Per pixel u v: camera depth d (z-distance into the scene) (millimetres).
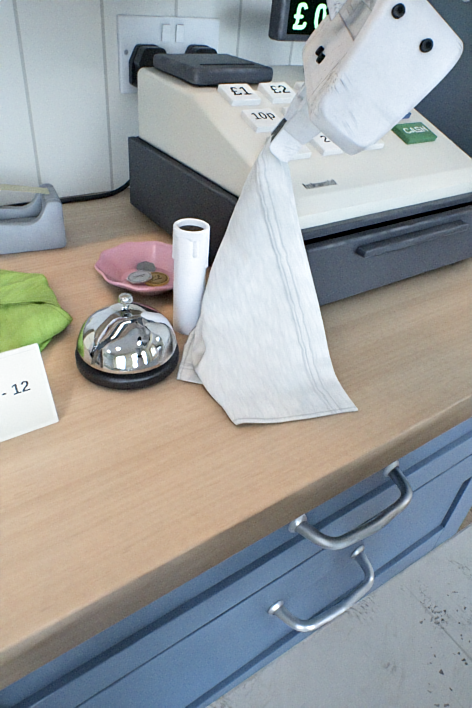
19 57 593
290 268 420
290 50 786
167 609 440
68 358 434
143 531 311
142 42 652
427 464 607
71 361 432
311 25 619
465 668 241
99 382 404
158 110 580
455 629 255
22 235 561
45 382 365
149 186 634
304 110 338
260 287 430
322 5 613
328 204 471
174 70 556
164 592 316
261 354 435
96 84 655
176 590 430
